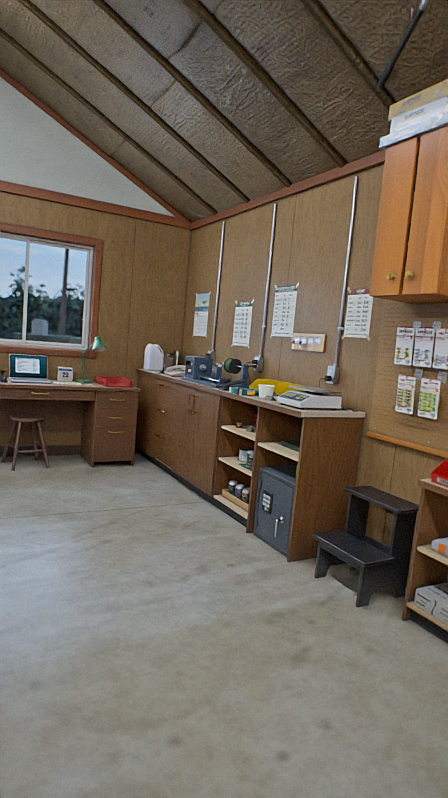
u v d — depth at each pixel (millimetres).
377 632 2265
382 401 2900
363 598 2486
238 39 2677
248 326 4241
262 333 4015
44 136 4440
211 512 3695
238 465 3528
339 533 2788
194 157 4004
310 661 2009
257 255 4136
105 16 2991
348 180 3203
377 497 2669
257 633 2177
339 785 1423
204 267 4981
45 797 1300
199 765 1454
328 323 3358
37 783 1339
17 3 3245
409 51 2241
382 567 2518
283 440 3262
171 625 2179
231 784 1398
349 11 2201
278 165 3565
